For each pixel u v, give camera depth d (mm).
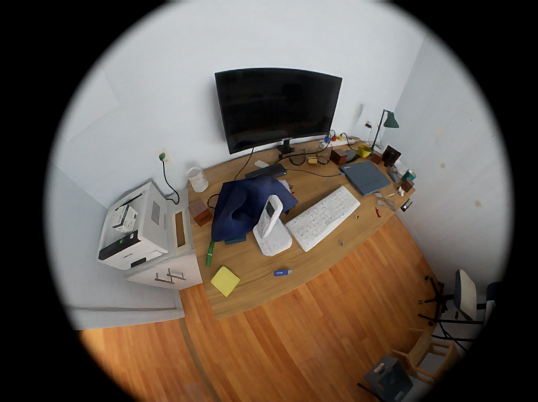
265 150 824
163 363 483
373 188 615
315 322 852
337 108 744
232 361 631
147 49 139
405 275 1007
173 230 552
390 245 1217
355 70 507
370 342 689
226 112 363
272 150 777
